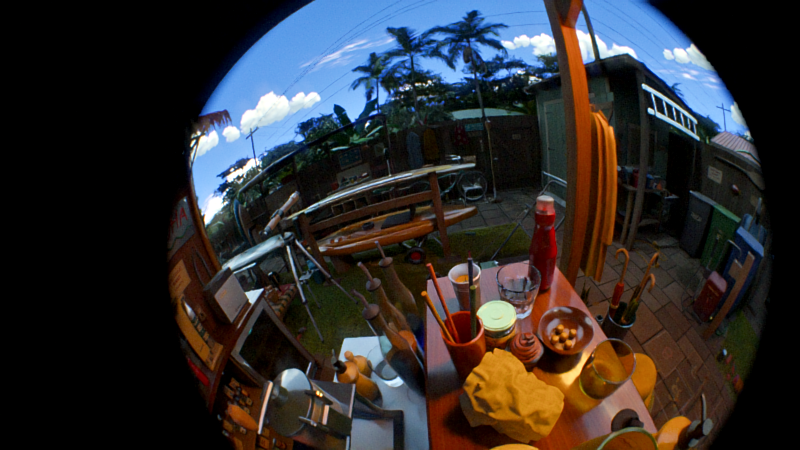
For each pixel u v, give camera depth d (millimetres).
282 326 1007
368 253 3006
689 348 864
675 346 962
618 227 2685
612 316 1032
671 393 679
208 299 436
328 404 197
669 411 580
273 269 3179
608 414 198
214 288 443
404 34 7046
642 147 1471
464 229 3224
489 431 227
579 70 521
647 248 2148
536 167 4433
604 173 746
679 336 1010
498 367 238
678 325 1101
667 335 1084
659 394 734
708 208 1248
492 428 231
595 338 328
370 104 4517
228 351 409
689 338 934
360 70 16719
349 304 2048
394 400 418
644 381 326
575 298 427
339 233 2567
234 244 3637
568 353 280
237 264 1796
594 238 922
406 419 374
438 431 232
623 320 890
